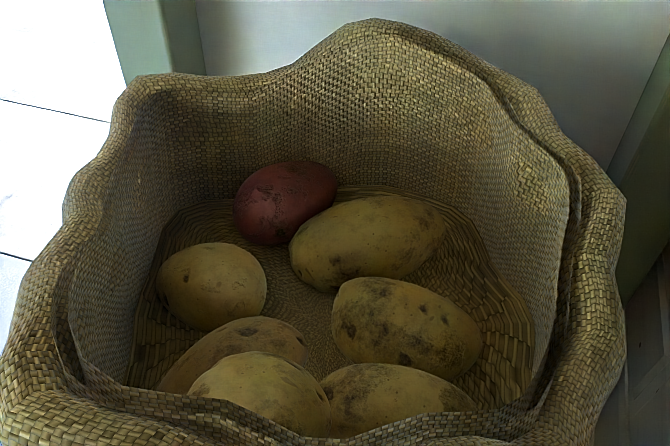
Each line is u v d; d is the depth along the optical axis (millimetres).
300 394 214
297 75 306
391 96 319
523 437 191
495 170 306
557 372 213
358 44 302
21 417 156
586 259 228
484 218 345
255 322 274
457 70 291
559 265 238
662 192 353
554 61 380
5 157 934
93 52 1145
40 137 968
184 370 258
